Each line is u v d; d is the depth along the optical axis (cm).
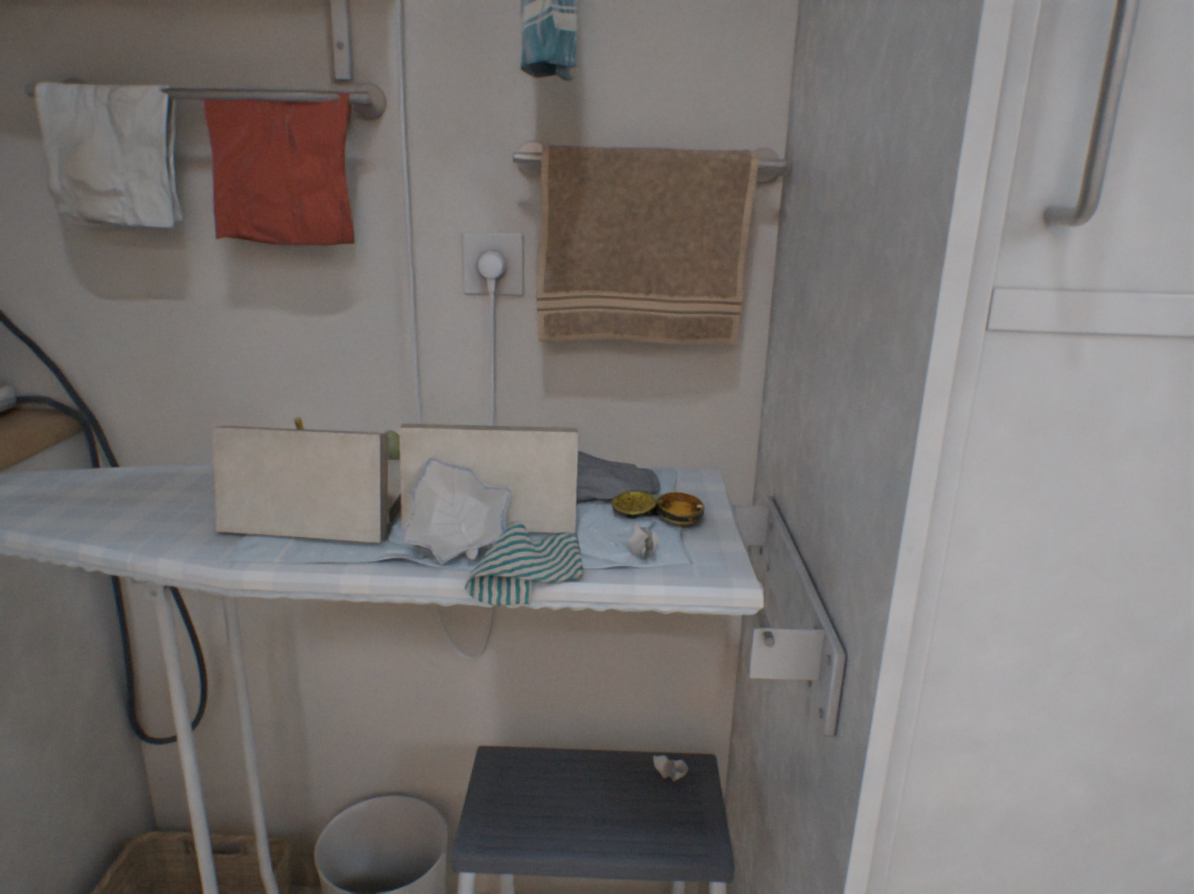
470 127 109.5
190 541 81.8
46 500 90.4
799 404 96.5
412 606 132.6
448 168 111.2
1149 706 68.1
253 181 104.5
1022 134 54.3
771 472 111.7
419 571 77.2
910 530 61.6
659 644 133.8
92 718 127.9
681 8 104.5
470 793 108.4
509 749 116.8
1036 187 55.4
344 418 122.8
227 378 121.2
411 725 139.9
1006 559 64.1
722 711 137.6
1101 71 53.0
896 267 64.7
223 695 138.8
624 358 119.0
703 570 79.0
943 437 60.8
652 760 115.2
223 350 119.9
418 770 142.8
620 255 107.3
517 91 108.0
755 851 113.7
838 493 79.0
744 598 75.4
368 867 142.1
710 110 108.2
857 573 72.2
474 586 75.1
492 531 79.9
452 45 106.4
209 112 102.5
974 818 72.1
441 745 141.0
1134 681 67.4
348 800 145.2
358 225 113.8
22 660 111.9
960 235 54.7
